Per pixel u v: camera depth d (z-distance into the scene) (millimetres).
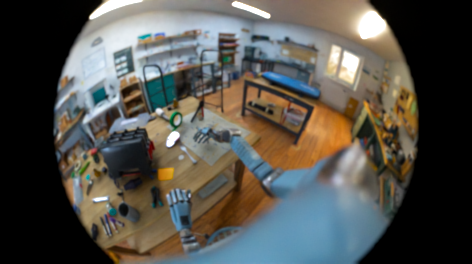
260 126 2370
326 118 2790
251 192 1373
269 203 1256
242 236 58
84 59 747
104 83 1297
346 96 2814
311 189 78
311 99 1639
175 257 53
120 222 279
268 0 1447
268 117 2190
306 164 1695
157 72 2194
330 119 2771
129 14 1013
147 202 444
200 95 3298
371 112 1454
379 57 1375
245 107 2465
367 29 691
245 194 1351
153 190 502
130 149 441
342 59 2540
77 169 346
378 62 1490
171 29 2083
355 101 2674
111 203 335
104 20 570
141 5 910
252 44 4354
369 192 58
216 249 51
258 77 2140
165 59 2428
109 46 1167
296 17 2160
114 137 455
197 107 1146
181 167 645
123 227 281
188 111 1088
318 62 3085
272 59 3835
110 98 1625
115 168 404
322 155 1827
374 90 1997
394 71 829
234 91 3578
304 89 1634
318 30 2496
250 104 2430
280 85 1787
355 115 2812
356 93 2561
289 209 62
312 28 2589
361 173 87
